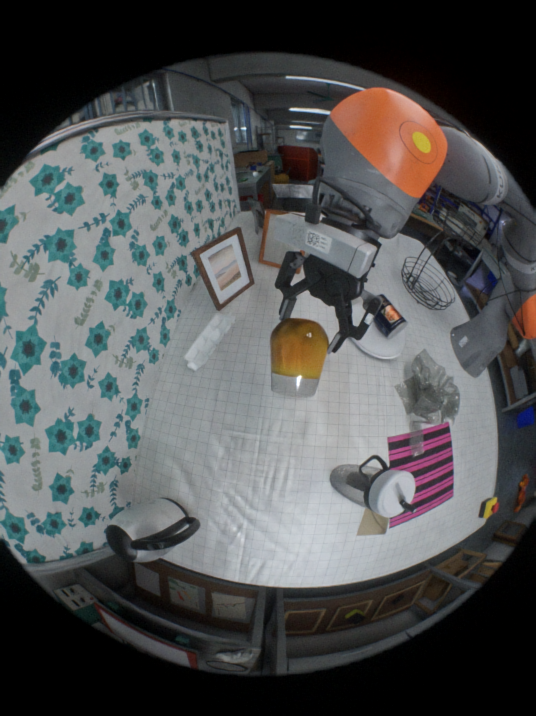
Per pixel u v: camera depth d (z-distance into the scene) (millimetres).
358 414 439
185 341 563
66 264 175
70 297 205
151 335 473
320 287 220
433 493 307
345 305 230
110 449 322
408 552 236
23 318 116
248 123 1897
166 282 498
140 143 166
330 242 123
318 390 475
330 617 347
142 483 384
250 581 260
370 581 556
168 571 590
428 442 378
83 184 121
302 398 469
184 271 585
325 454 405
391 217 114
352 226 142
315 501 358
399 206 102
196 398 484
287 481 385
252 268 694
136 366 423
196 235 601
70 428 219
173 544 195
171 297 541
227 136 493
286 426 442
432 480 327
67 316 207
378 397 453
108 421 326
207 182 541
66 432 208
